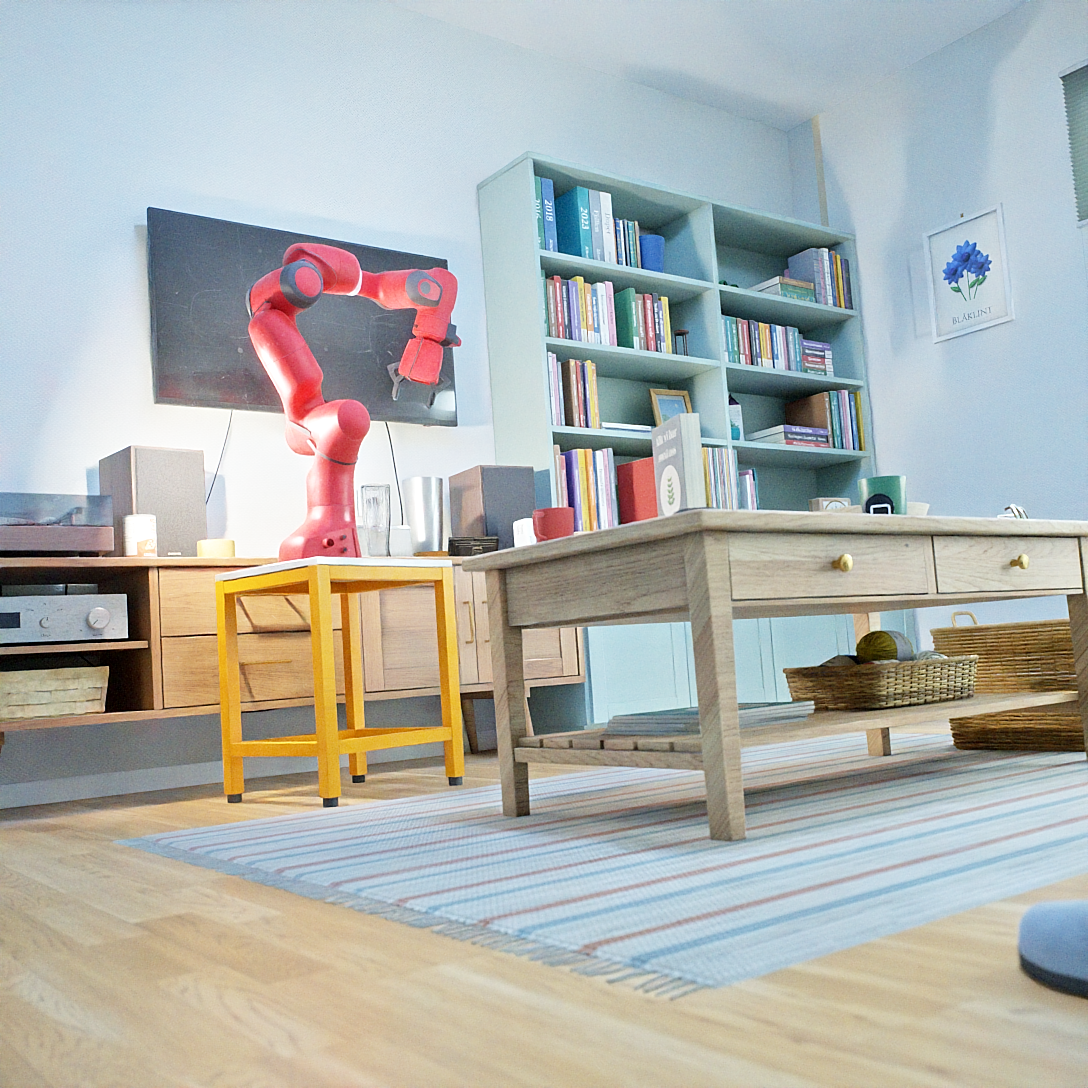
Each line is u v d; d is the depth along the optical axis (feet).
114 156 10.670
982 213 13.974
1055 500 13.293
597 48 13.931
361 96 12.342
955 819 5.409
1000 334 13.847
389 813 7.164
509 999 3.073
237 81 11.498
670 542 5.575
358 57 12.375
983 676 8.453
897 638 7.306
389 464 12.033
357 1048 2.757
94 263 10.449
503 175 12.653
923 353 14.709
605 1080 2.435
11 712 8.432
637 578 5.768
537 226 12.258
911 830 5.188
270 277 8.691
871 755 8.628
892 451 15.089
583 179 12.941
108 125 10.670
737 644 12.805
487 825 6.316
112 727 10.084
